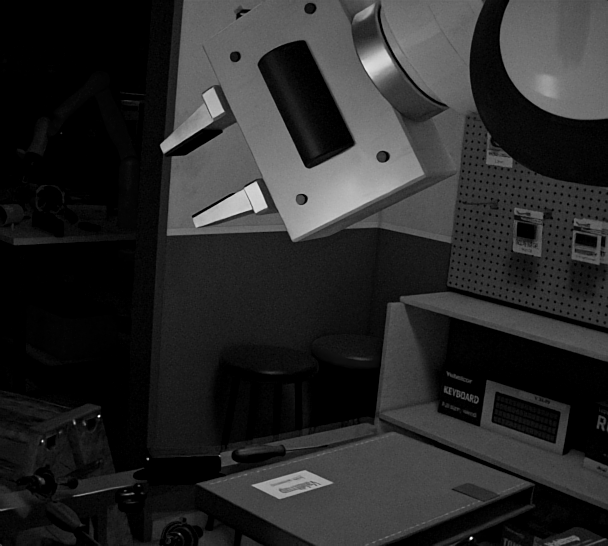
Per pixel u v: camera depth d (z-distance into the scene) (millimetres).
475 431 2897
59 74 8881
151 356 2874
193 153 2832
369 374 3445
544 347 2861
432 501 1162
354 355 3054
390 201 512
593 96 304
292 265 3157
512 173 2887
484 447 2762
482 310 2872
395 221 3304
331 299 3296
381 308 3380
